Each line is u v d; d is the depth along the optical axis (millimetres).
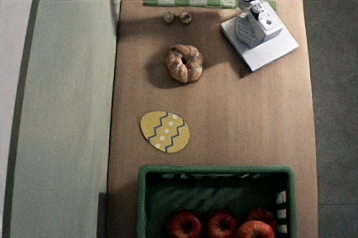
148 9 965
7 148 299
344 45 1913
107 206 834
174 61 901
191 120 891
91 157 665
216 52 938
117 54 930
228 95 910
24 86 334
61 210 468
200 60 902
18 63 317
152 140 874
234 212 825
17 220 319
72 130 523
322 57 1890
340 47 1909
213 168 743
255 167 745
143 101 900
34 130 365
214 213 768
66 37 471
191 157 869
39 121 380
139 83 912
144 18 958
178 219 753
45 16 382
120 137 876
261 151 876
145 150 870
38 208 378
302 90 919
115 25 906
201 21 960
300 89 919
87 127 625
